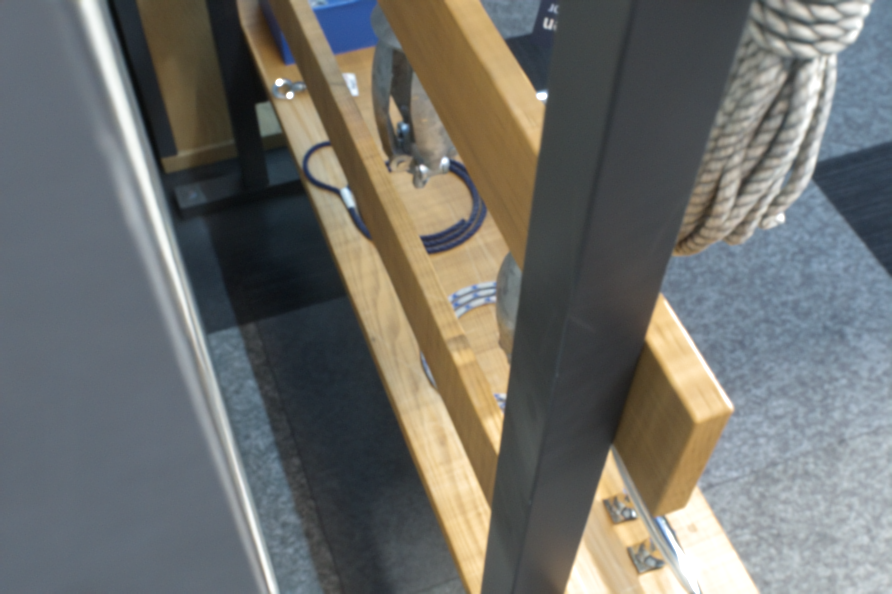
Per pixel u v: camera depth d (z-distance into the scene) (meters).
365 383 1.526
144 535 0.239
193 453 0.219
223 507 0.242
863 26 2.053
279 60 1.412
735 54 0.292
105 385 0.189
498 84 0.501
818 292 1.651
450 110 0.585
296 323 1.588
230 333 1.574
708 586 0.979
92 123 0.142
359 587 1.340
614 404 0.447
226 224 1.705
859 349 1.586
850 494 1.439
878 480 1.453
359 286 1.183
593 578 0.981
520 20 2.041
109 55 0.407
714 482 1.444
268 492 1.417
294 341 1.568
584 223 0.333
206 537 0.251
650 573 0.985
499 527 0.582
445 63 0.569
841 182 1.797
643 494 0.464
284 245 1.681
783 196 0.448
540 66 1.961
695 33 0.278
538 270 0.390
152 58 1.589
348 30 1.397
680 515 1.022
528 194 0.498
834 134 1.868
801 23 0.361
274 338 1.570
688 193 0.338
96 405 0.193
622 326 0.394
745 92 0.392
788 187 0.445
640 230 0.345
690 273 1.667
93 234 0.158
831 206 1.763
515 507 0.532
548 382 0.417
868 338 1.599
